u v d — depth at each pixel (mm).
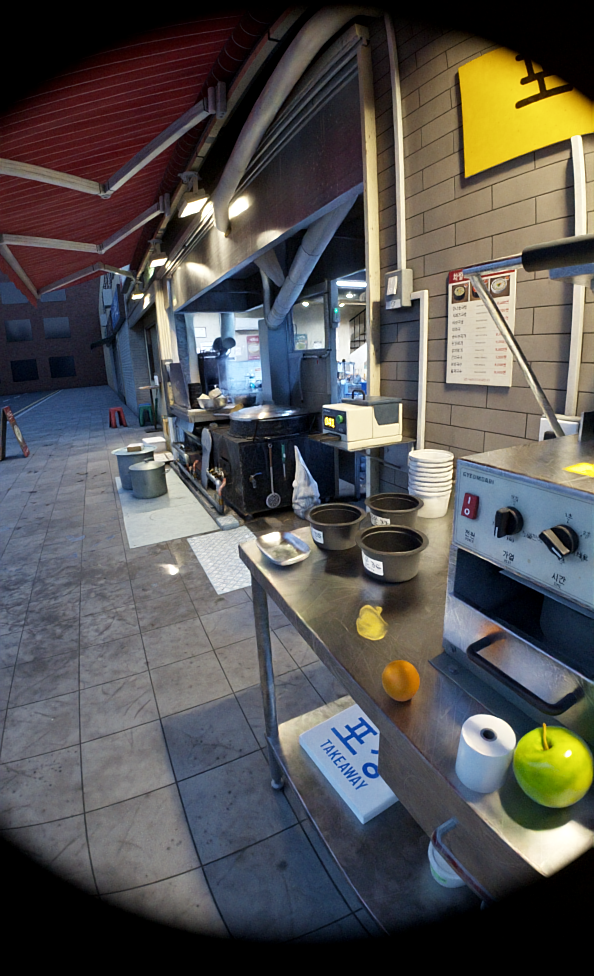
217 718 1489
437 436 1211
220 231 2638
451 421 1152
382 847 819
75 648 1887
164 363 4969
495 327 967
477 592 593
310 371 3812
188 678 1698
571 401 818
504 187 865
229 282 4969
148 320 8433
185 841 1038
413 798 515
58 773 1233
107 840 1022
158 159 2766
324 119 1495
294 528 3198
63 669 1742
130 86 1692
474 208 950
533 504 433
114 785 1207
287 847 1023
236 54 1611
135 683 1668
